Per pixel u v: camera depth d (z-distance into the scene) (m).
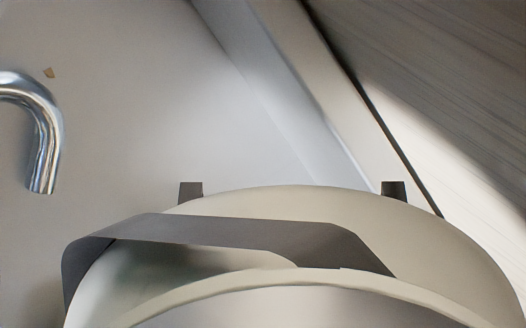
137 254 0.219
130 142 0.510
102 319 0.208
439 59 0.339
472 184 0.400
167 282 0.206
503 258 0.433
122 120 0.506
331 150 0.459
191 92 0.513
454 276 0.211
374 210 0.221
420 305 0.177
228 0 0.430
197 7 0.494
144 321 0.179
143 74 0.503
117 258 0.223
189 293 0.179
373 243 0.212
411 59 0.362
